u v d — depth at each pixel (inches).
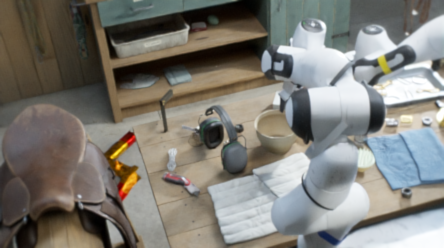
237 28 147.36
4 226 73.30
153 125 93.67
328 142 52.09
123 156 137.05
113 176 82.55
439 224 76.60
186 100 150.53
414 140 86.49
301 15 143.80
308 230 60.33
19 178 76.44
